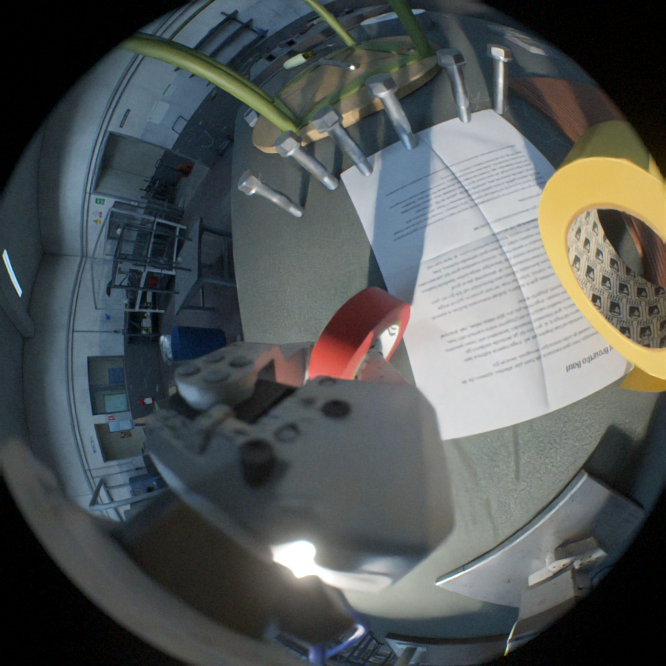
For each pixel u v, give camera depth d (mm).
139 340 3707
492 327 100
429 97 102
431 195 116
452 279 113
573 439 62
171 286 3398
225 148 2517
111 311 3208
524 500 74
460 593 66
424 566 103
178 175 5094
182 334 1489
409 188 125
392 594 112
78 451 1501
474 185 99
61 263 1832
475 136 89
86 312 2560
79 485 1129
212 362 50
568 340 71
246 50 779
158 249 3848
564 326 73
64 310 1975
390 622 98
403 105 118
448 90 89
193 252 1450
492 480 91
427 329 122
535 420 81
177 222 3650
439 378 117
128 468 2425
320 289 169
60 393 1567
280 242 198
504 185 86
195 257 1403
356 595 138
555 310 76
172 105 1164
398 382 65
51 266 1533
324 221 167
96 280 2867
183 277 1573
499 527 78
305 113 167
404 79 95
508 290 94
